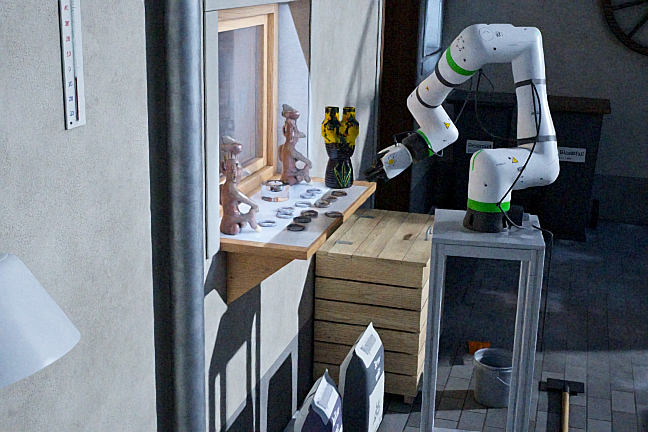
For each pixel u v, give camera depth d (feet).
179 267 7.457
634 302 16.375
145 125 7.059
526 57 9.501
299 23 11.016
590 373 13.479
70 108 5.952
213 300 8.815
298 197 10.446
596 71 20.675
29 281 3.028
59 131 5.890
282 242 8.780
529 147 9.459
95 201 6.426
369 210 14.147
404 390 12.324
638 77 20.458
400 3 17.862
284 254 8.599
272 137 11.314
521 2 20.744
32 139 5.605
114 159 6.634
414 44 17.992
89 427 6.663
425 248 12.344
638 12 20.111
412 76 18.166
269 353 10.725
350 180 10.893
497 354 12.787
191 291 7.526
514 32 9.403
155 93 7.172
